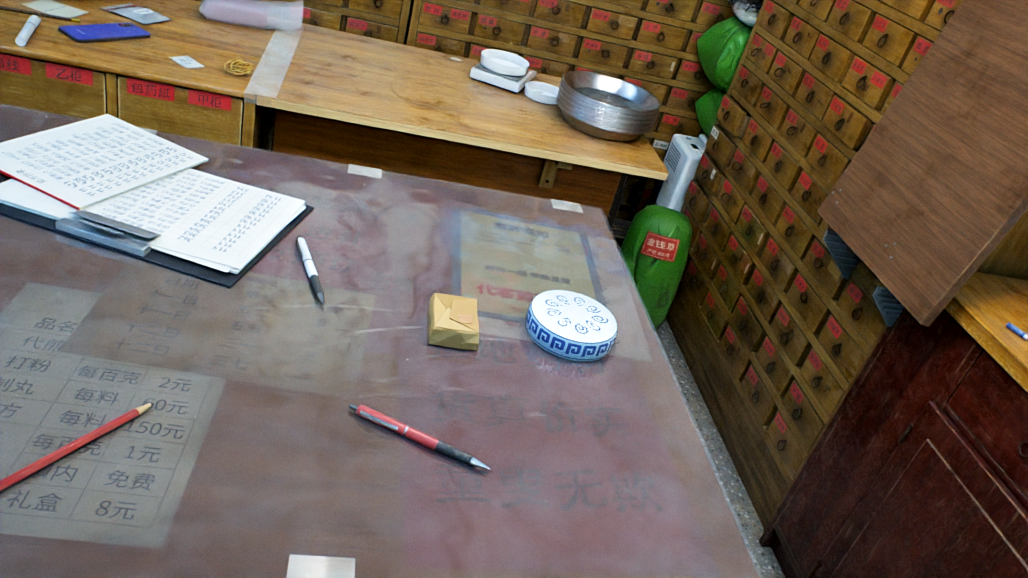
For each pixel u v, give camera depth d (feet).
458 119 5.560
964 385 4.902
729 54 8.782
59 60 4.802
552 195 6.261
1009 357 4.529
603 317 2.992
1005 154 4.585
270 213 3.170
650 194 9.749
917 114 5.329
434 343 2.736
